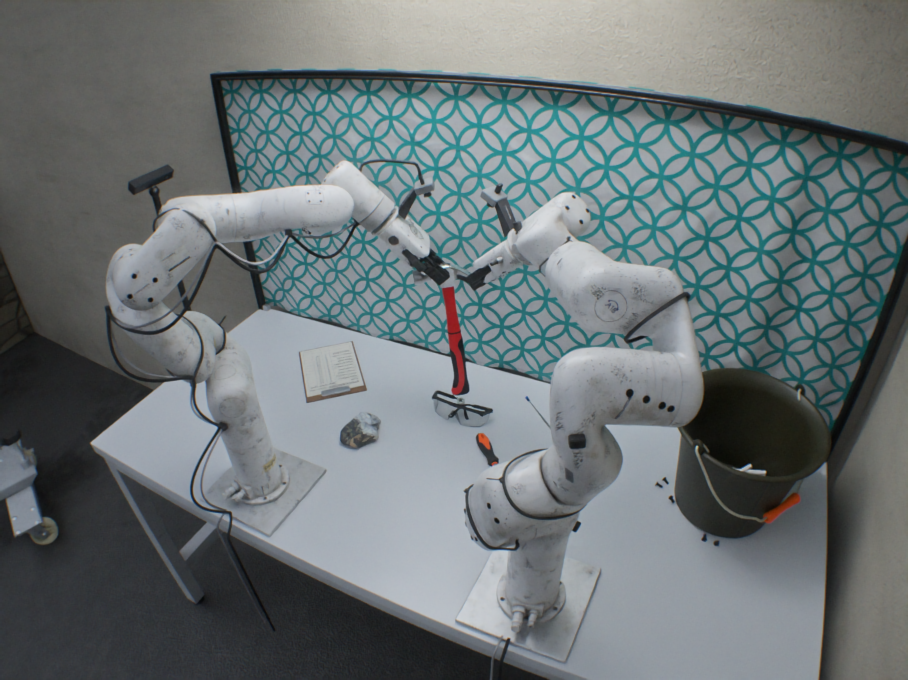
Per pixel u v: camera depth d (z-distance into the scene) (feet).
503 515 2.306
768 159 3.256
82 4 5.275
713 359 4.189
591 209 4.012
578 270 2.203
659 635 3.069
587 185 3.923
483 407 4.615
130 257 2.795
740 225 3.578
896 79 2.681
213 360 3.384
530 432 4.517
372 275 5.261
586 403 1.926
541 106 3.747
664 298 2.121
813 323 3.656
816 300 3.568
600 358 1.975
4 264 9.799
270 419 4.731
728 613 3.128
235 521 3.870
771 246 3.516
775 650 2.879
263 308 6.120
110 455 4.400
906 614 2.203
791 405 3.599
